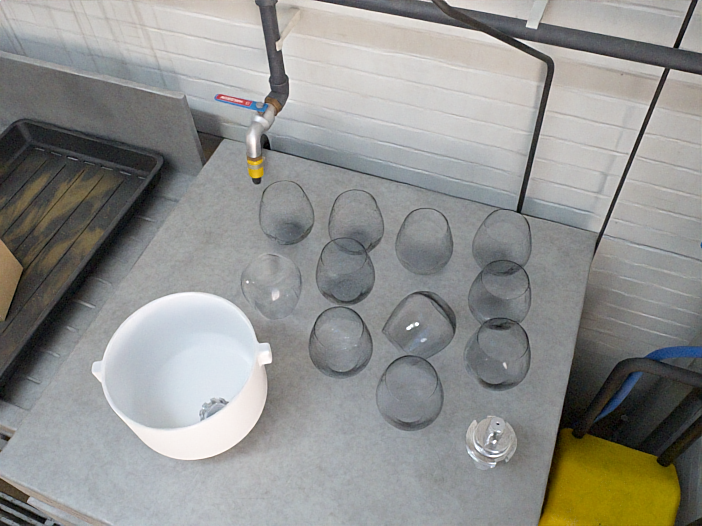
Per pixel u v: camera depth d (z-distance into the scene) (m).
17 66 1.256
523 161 1.082
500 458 0.773
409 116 1.098
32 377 1.069
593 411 1.225
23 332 1.113
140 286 1.046
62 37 1.275
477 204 1.126
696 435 1.155
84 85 1.223
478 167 1.132
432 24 0.939
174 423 0.869
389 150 1.183
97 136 1.348
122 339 0.830
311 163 1.202
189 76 1.228
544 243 1.069
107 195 1.304
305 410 0.906
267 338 0.979
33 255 1.217
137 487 0.848
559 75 0.926
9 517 1.884
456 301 1.006
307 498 0.832
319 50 1.057
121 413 0.750
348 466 0.856
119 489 0.847
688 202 1.018
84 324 1.135
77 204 1.290
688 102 0.882
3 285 1.128
